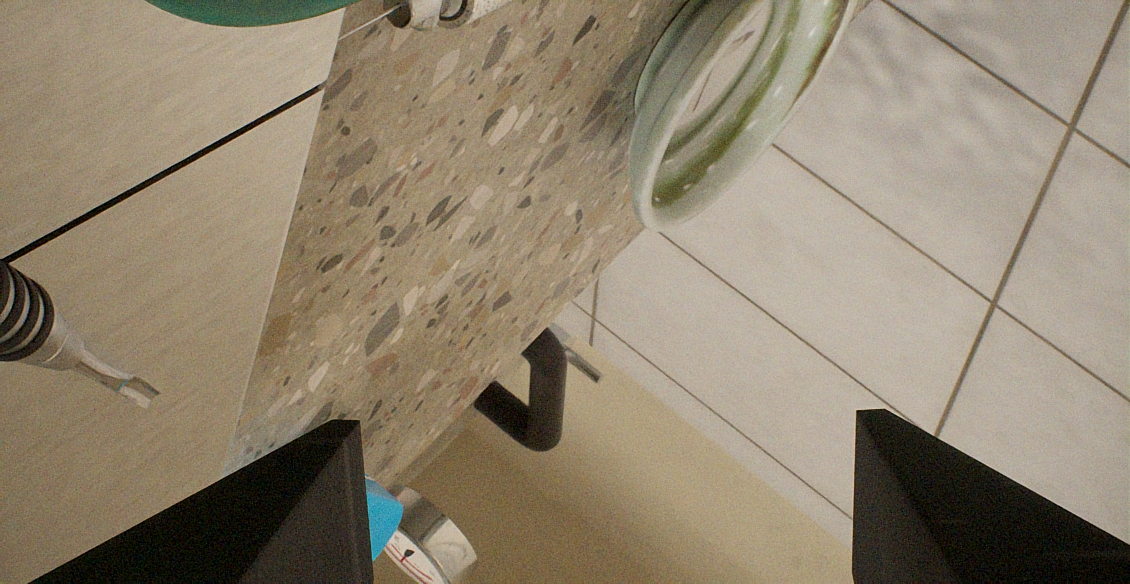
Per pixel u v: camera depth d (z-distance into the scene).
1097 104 1.158
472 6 0.427
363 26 0.413
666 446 1.919
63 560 0.438
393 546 1.052
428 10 0.422
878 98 1.293
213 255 0.407
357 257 0.515
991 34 1.178
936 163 1.298
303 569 0.107
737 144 0.641
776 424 1.698
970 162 1.273
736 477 1.859
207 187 0.388
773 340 1.603
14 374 0.375
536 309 0.647
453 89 0.499
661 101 0.568
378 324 0.553
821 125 1.356
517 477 2.219
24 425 0.389
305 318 0.513
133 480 0.441
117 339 0.397
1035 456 1.456
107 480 0.431
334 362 0.545
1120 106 1.146
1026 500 0.102
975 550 0.096
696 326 1.676
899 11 1.220
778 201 1.457
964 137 1.260
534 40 0.519
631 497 2.063
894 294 1.437
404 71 0.472
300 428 0.554
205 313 0.419
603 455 2.038
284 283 0.491
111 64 0.338
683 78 0.560
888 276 1.426
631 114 0.607
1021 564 0.095
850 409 1.594
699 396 1.761
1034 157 1.228
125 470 0.435
